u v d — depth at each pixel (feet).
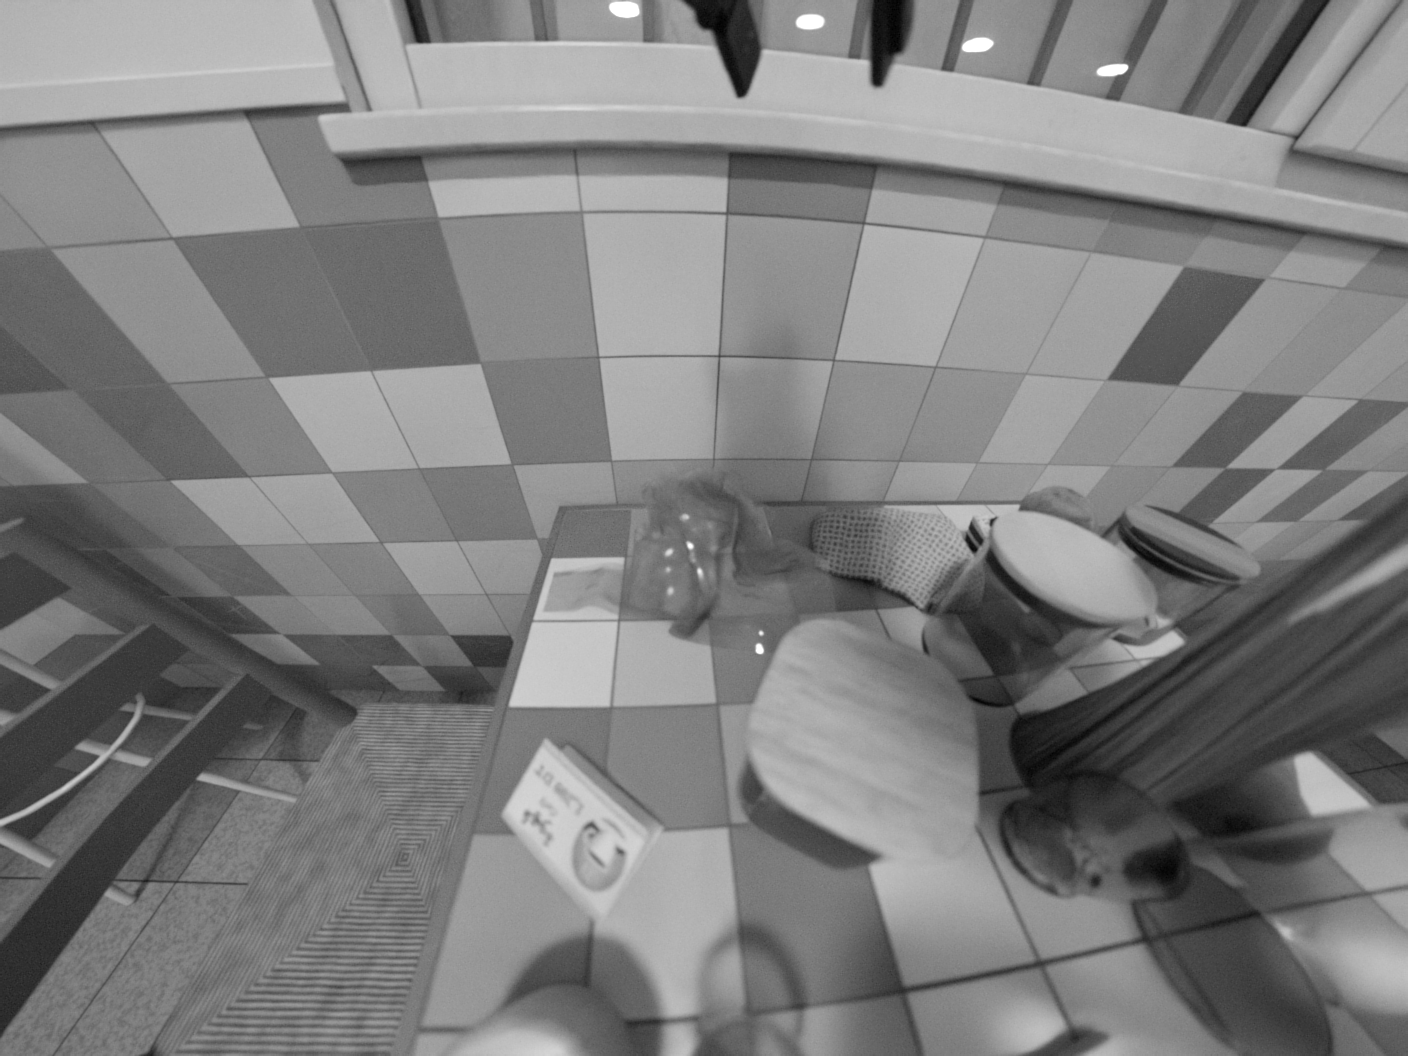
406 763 1.576
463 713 1.760
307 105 0.864
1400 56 0.869
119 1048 1.572
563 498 1.885
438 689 3.249
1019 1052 0.480
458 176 1.014
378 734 1.656
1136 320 1.392
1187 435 1.809
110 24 0.729
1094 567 0.719
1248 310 1.366
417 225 1.085
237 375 1.330
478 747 1.652
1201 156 1.083
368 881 1.256
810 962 0.566
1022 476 1.952
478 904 0.610
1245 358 1.515
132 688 0.998
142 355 1.239
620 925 0.600
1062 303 1.346
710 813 0.745
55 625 2.351
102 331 1.169
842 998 0.532
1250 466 1.990
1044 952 0.563
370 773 1.531
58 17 0.710
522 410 1.556
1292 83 0.977
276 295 1.166
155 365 1.268
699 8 0.535
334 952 1.096
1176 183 1.044
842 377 1.542
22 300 1.075
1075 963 0.550
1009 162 1.016
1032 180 1.049
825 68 0.952
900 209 1.138
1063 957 0.557
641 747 0.847
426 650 2.787
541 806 0.702
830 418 1.671
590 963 0.560
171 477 1.609
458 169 1.003
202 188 0.953
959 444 1.792
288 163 0.944
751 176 1.070
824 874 0.662
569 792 0.697
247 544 1.942
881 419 1.683
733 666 1.018
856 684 0.610
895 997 0.531
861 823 0.455
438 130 0.909
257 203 0.994
